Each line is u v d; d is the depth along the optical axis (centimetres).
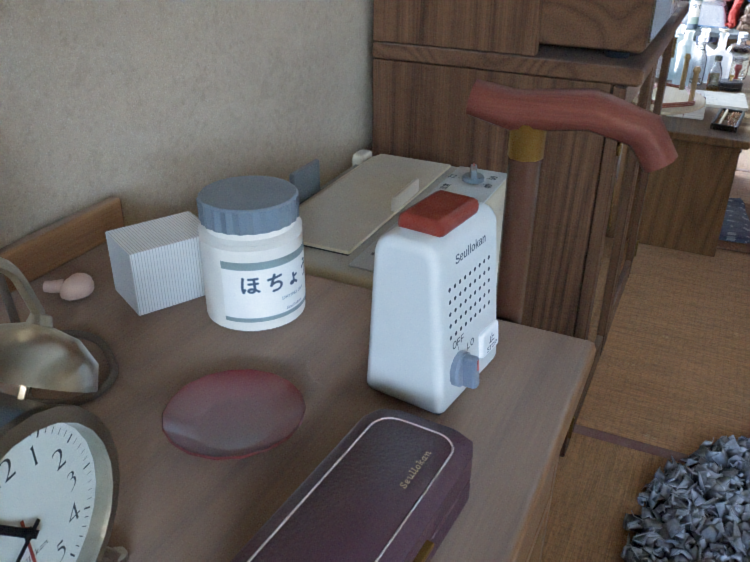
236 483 38.3
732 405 144.7
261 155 92.8
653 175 201.6
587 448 133.2
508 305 54.6
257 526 35.7
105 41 65.5
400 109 110.6
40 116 60.8
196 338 50.6
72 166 65.2
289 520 31.5
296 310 52.2
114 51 66.7
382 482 33.6
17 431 24.6
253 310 50.0
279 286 49.9
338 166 113.1
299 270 51.2
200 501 37.1
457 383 42.6
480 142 107.4
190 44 76.1
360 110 115.9
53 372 25.9
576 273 109.7
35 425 25.4
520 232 51.7
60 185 64.4
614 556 111.4
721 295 184.7
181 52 75.1
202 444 40.1
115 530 35.3
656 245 209.7
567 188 104.7
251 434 41.1
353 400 44.6
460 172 90.1
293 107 97.4
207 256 49.3
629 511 119.6
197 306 54.5
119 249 52.3
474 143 107.9
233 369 47.4
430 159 112.1
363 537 30.7
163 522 35.8
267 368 47.5
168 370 47.2
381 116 112.5
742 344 164.5
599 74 95.5
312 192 86.1
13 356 25.3
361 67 113.1
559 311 113.7
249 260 48.2
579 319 112.9
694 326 171.3
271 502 37.1
